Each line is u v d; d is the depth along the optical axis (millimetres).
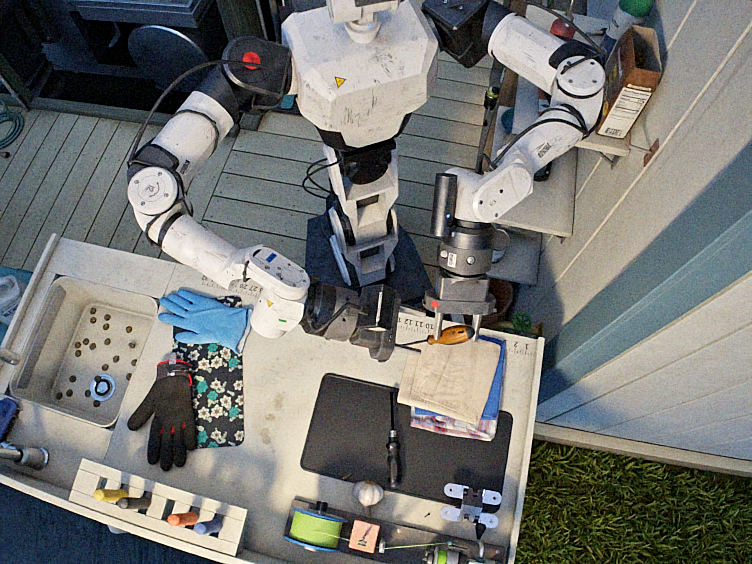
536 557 1894
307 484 1063
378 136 1072
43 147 2541
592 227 1192
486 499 1007
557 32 1082
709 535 1858
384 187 1360
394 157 1285
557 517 1960
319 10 893
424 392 1116
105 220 2357
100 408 1284
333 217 1575
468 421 1086
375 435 1100
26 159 2515
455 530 1023
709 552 1843
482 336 1180
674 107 827
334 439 1097
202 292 1237
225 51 825
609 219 1079
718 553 1858
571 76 790
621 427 1772
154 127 2568
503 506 1039
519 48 863
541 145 796
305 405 1129
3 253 2298
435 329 906
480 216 772
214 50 3381
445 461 1076
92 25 3326
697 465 1926
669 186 803
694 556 1858
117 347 1349
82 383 1310
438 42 940
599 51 796
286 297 779
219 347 1179
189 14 2908
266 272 771
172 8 2901
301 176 2430
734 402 1232
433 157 2462
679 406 1370
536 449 2029
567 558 1874
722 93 664
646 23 1026
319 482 1065
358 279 1875
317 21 885
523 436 1095
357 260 1687
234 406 1126
